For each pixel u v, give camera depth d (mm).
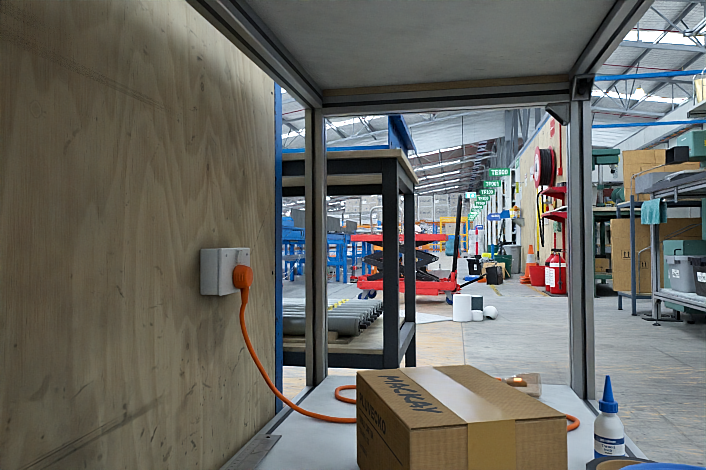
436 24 799
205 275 829
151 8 709
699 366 2313
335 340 1277
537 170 6563
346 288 6445
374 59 948
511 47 895
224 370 919
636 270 4034
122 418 639
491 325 3485
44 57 524
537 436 500
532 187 8359
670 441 1443
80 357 569
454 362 2404
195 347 818
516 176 10484
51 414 528
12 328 483
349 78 1055
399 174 1287
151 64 707
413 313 1712
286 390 1958
